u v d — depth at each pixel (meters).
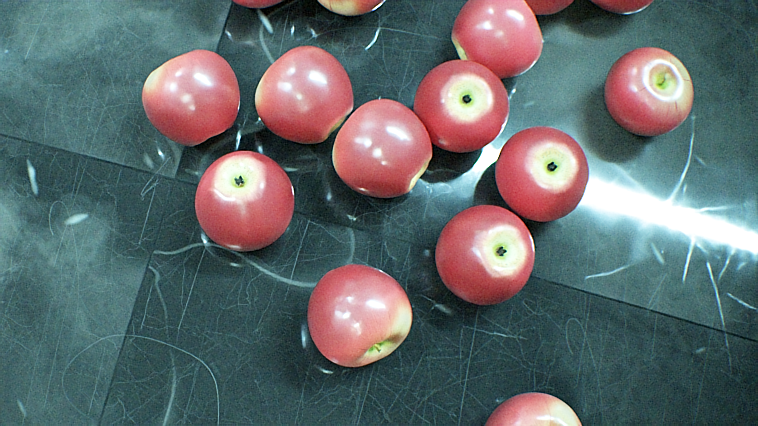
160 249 0.643
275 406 0.615
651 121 0.619
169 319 0.630
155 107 0.611
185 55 0.610
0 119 0.669
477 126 0.607
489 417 0.577
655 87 0.612
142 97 0.628
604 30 0.693
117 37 0.687
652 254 0.644
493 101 0.603
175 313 0.631
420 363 0.623
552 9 0.664
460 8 0.696
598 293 0.636
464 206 0.653
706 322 0.631
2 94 0.675
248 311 0.632
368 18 0.693
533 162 0.594
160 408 0.614
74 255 0.642
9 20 0.692
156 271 0.639
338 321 0.562
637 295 0.636
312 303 0.585
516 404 0.561
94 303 0.633
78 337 0.626
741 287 0.638
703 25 0.697
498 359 0.624
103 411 0.613
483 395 0.617
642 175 0.661
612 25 0.695
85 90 0.675
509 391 0.618
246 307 0.633
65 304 0.632
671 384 0.619
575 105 0.675
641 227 0.650
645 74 0.612
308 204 0.652
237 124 0.668
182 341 0.626
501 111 0.611
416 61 0.683
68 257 0.641
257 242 0.603
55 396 0.615
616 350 0.625
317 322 0.575
